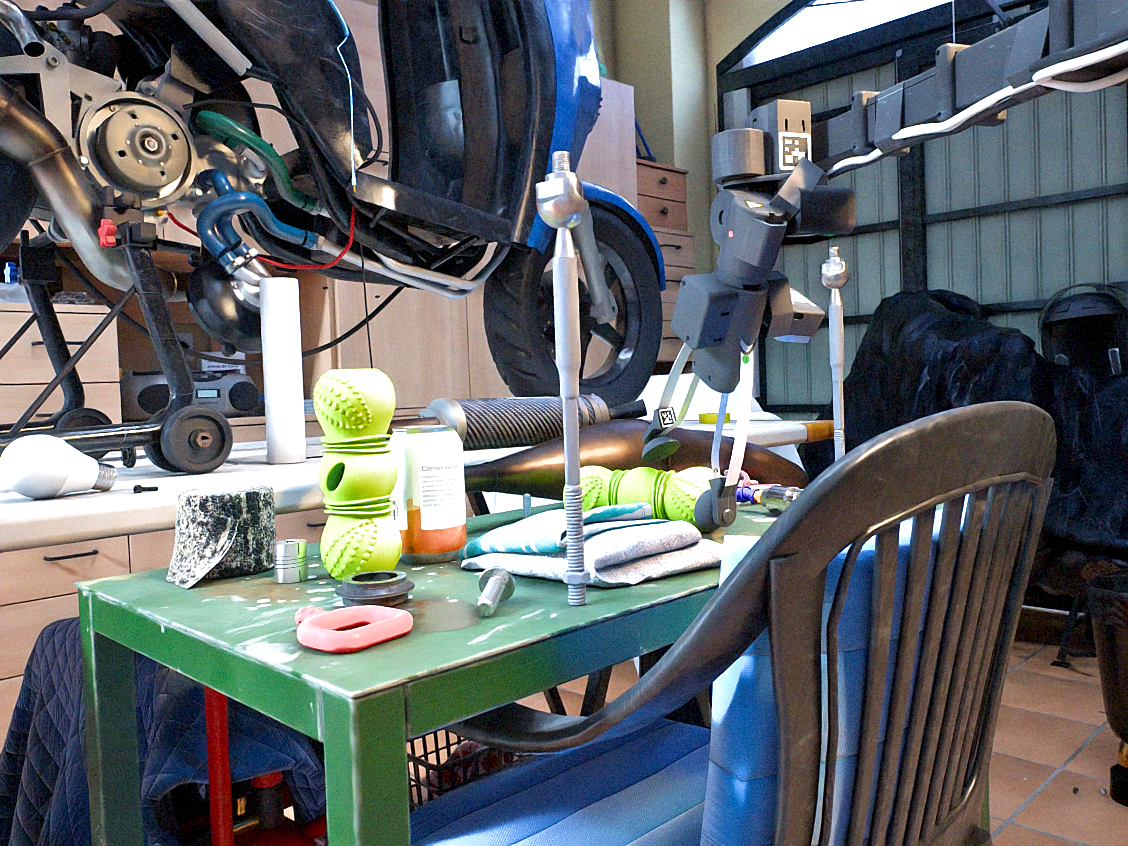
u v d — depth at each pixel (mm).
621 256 1860
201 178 1206
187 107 1184
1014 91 556
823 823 570
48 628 1232
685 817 842
